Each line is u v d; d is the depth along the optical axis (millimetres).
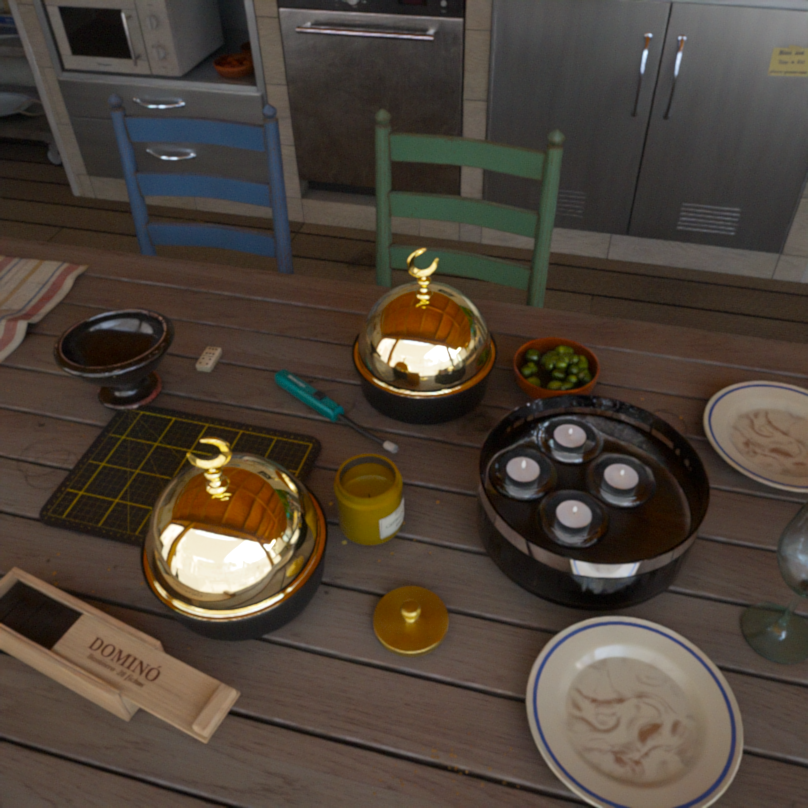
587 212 2564
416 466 979
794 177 2313
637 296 2521
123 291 1280
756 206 2403
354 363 1033
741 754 687
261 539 739
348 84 2490
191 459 720
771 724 727
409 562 872
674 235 2540
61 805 685
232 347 1164
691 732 718
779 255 2517
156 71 2636
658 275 2609
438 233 2792
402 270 2668
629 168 2427
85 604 781
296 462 982
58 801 688
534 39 2240
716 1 2072
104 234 2880
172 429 1031
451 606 830
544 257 1494
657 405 1053
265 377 1111
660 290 2546
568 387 1036
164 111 2714
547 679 747
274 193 1563
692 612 818
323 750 719
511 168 1431
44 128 3240
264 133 1498
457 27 2285
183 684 719
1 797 691
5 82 3599
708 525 901
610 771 694
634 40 2173
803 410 1022
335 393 1083
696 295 2519
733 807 674
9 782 700
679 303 2489
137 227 1685
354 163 2678
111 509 931
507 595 838
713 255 2575
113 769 711
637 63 2212
